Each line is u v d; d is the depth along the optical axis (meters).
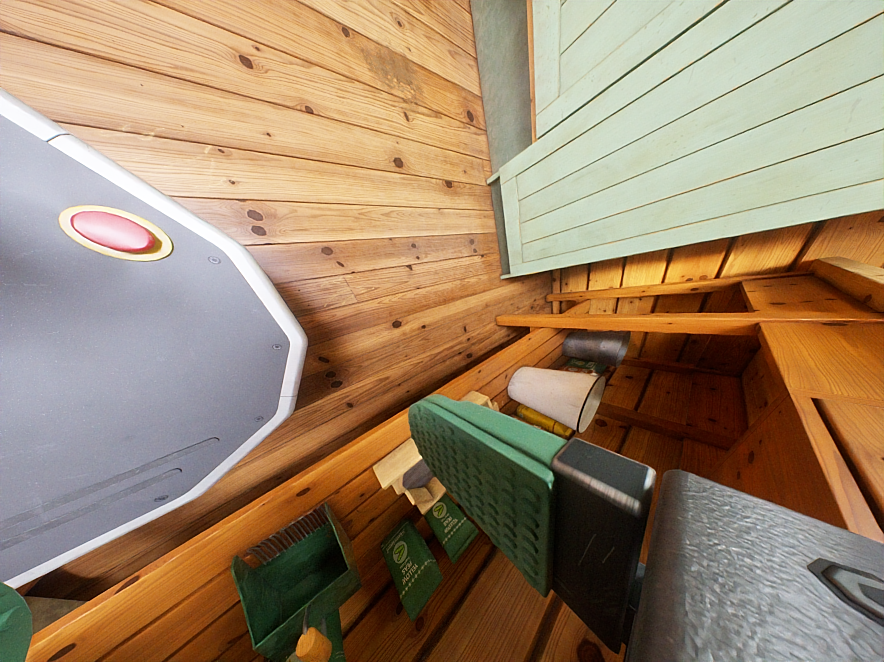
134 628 0.228
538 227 0.618
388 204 0.485
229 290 0.183
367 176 0.443
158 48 0.259
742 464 0.260
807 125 0.292
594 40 0.374
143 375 0.164
